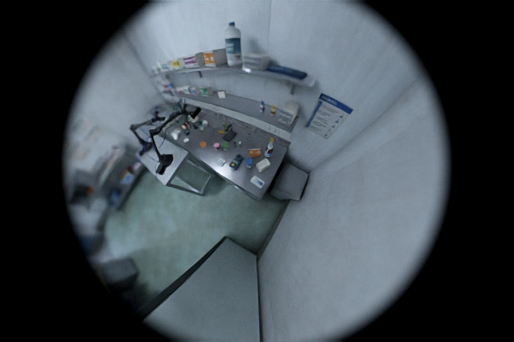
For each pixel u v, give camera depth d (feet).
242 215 5.052
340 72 1.055
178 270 3.240
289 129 2.064
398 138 0.687
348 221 1.100
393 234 0.419
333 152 2.563
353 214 1.079
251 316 0.864
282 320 0.631
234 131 3.905
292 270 1.466
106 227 3.129
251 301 1.255
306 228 2.095
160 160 2.781
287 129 2.060
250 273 2.348
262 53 1.419
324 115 1.897
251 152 3.295
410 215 0.338
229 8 0.727
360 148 1.512
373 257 0.476
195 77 2.716
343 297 0.420
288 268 1.614
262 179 3.013
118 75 2.003
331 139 2.283
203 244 4.172
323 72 1.223
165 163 2.911
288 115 1.883
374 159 1.075
